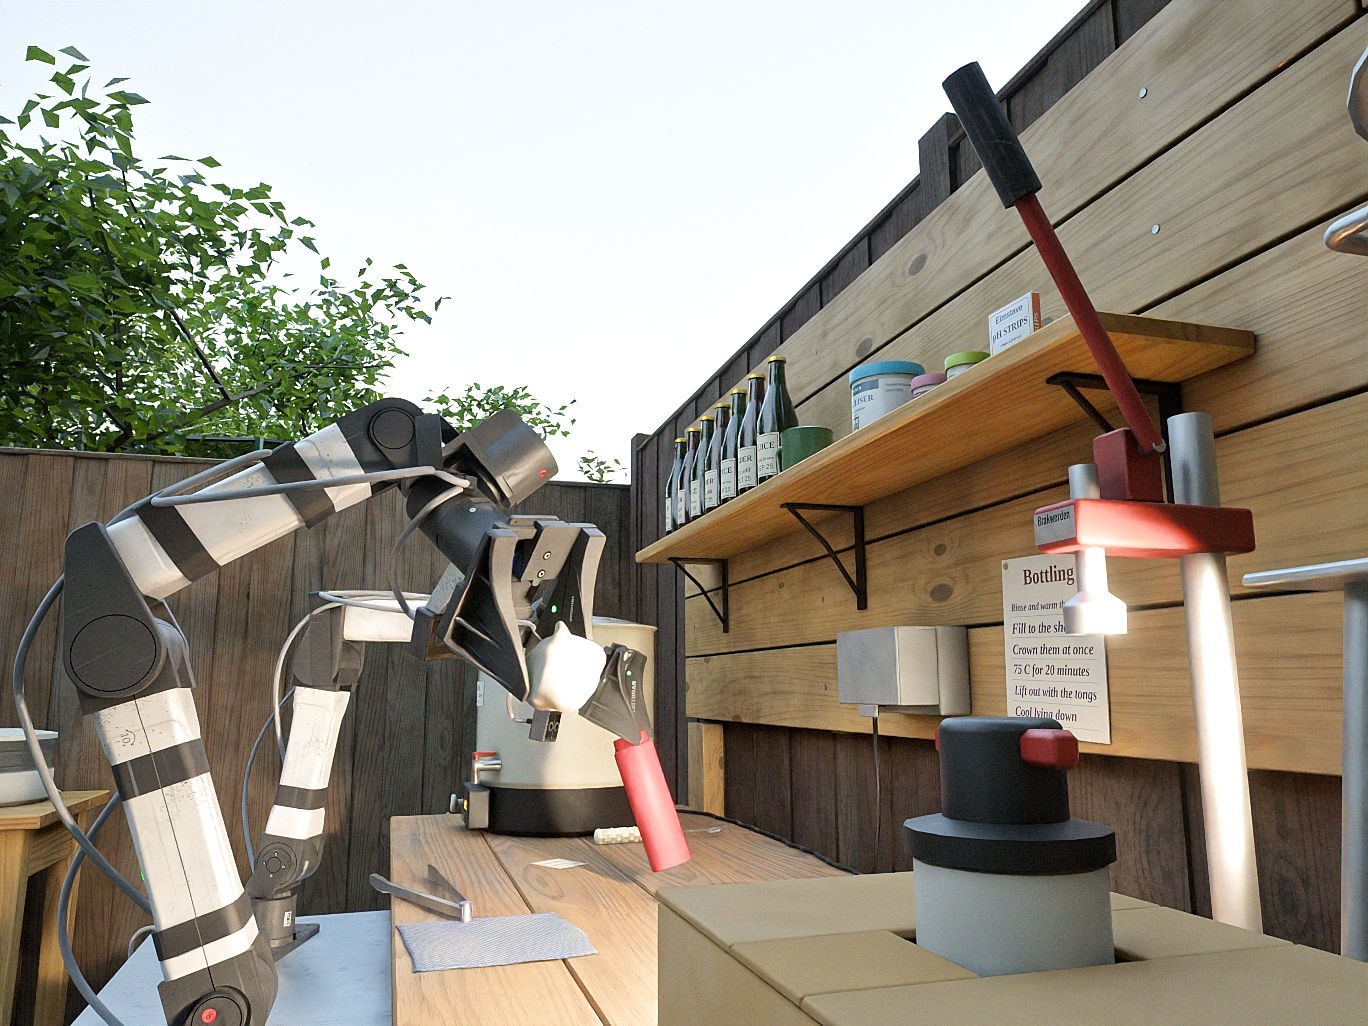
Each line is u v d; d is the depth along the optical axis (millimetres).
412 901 1215
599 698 1276
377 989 1122
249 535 748
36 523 2756
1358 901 377
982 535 1216
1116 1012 171
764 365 1978
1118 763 1044
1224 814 615
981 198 1252
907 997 180
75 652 683
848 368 1608
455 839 1727
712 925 236
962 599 1252
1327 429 770
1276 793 857
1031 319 978
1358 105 429
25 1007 2569
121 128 3104
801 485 1369
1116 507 613
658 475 2972
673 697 2685
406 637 1338
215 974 685
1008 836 203
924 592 1342
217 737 2806
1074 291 622
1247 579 415
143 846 694
